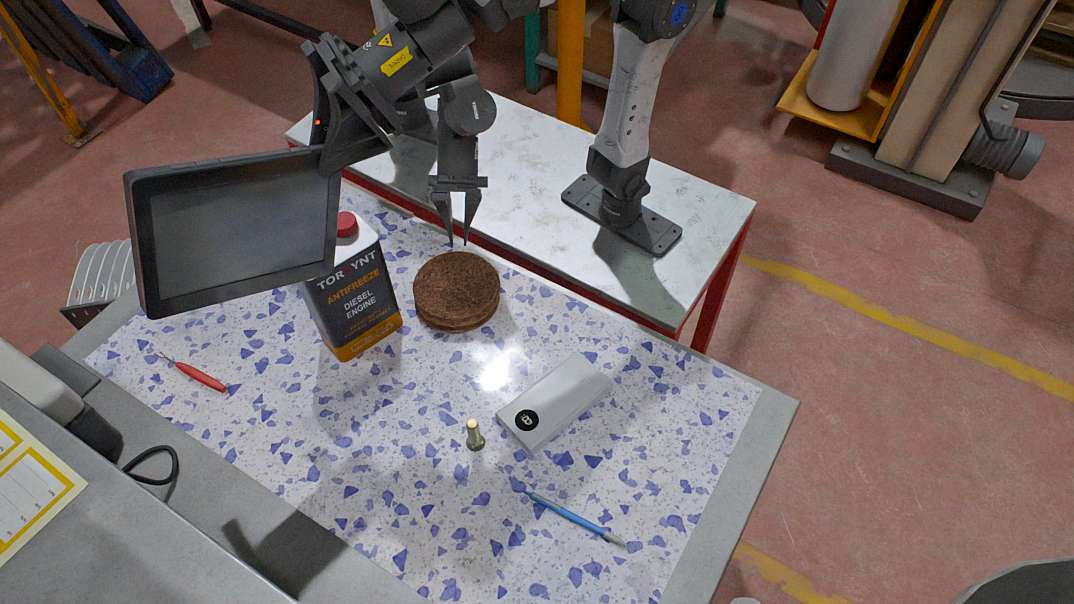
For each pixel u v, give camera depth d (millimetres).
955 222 2260
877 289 2113
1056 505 1728
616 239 1126
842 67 2205
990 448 1816
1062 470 1779
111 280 1846
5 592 573
